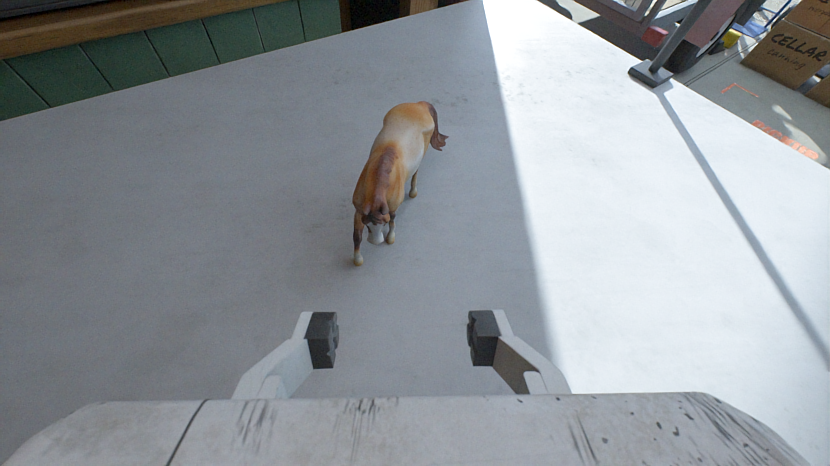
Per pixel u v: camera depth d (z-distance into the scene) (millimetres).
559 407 92
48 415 264
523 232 403
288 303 330
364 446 82
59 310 308
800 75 2301
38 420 262
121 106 462
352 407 92
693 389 318
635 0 1751
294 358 121
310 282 344
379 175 229
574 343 333
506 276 368
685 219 437
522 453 81
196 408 91
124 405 92
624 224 424
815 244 433
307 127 471
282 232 374
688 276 389
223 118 466
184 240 358
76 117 443
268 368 111
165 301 321
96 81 547
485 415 89
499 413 90
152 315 313
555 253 390
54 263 332
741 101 2220
